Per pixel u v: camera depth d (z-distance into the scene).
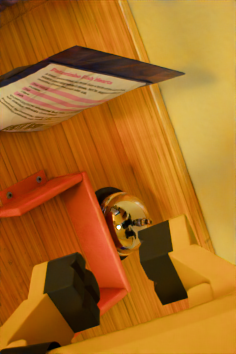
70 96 0.438
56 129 0.570
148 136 0.609
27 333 0.141
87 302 0.154
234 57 0.522
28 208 0.477
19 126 0.496
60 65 0.391
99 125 0.617
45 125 0.510
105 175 0.614
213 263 0.130
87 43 0.613
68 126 0.583
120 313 0.604
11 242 0.512
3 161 0.517
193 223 0.616
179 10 0.540
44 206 0.546
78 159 0.587
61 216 0.561
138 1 0.566
